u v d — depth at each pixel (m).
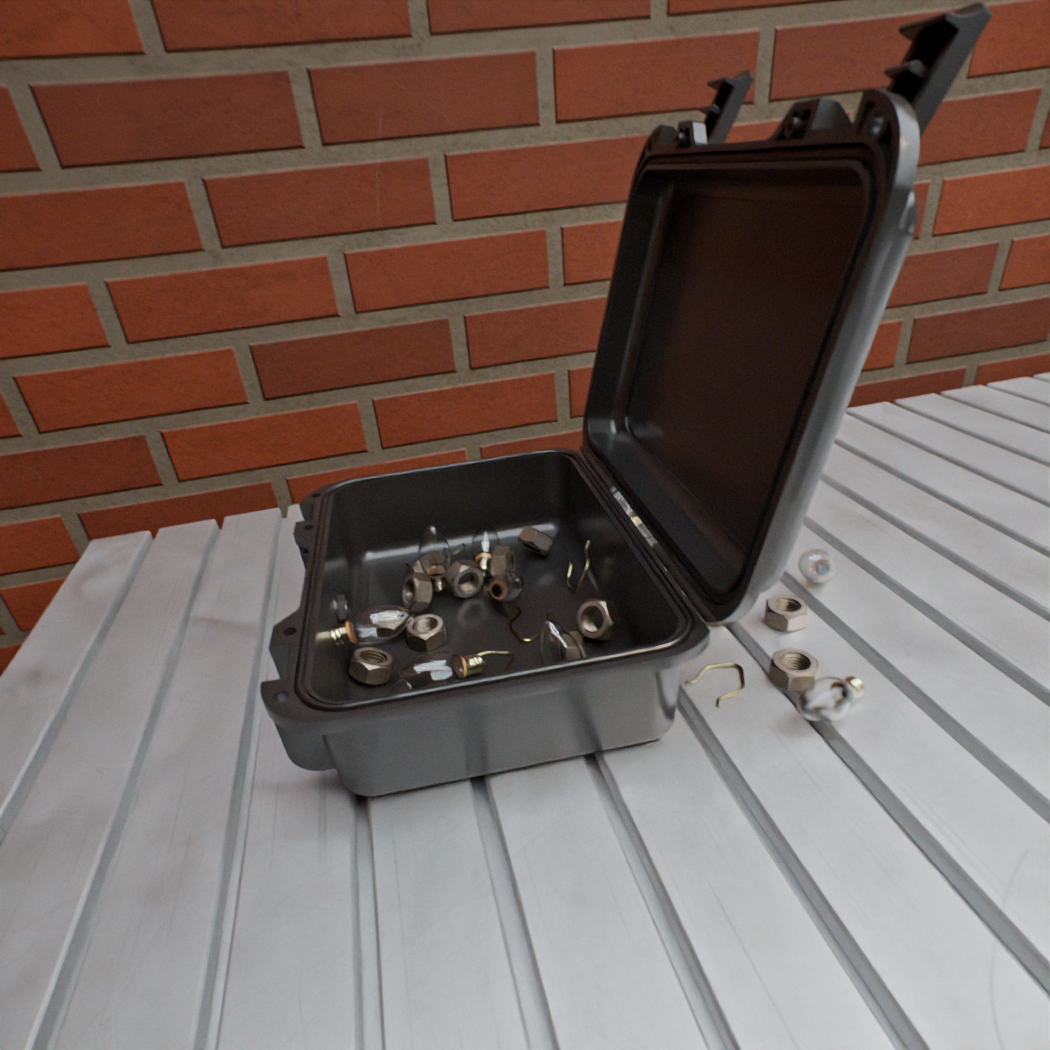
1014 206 0.810
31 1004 0.270
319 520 0.472
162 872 0.315
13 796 0.368
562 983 0.258
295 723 0.298
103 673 0.452
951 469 0.600
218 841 0.327
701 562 0.353
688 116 0.688
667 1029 0.241
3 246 0.618
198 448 0.739
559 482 0.541
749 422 0.356
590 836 0.312
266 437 0.749
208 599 0.522
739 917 0.273
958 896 0.273
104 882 0.327
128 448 0.723
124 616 0.511
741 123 0.702
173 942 0.285
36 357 0.665
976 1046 0.230
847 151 0.254
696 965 0.260
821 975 0.252
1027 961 0.259
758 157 0.313
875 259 0.239
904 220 0.243
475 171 0.670
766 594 0.463
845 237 0.291
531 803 0.331
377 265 0.691
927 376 0.897
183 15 0.571
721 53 0.668
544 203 0.697
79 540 0.759
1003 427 0.668
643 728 0.346
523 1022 0.248
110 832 0.341
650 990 0.253
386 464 0.794
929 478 0.589
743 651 0.414
